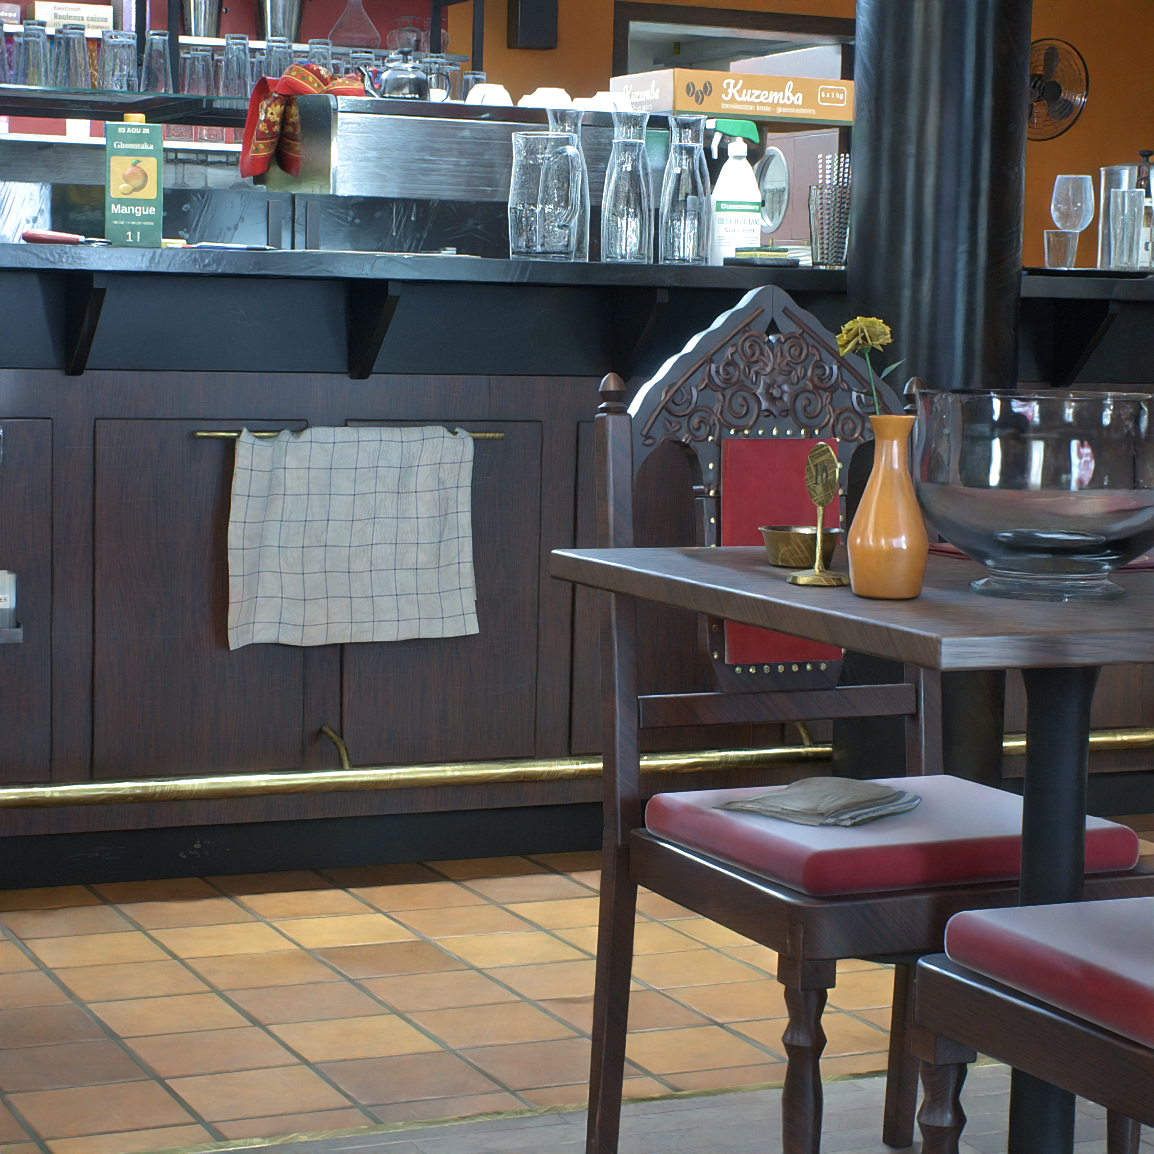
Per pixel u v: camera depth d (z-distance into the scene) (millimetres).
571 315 4846
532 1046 3670
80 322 4377
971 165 4534
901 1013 3226
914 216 4548
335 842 4803
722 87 5138
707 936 4348
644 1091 3470
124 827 4597
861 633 2208
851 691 3138
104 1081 3460
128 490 4531
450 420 4761
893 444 2348
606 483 2999
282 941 4243
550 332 4833
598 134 5001
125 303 4509
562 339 4843
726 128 4912
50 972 4021
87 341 4398
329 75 4997
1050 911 2415
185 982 3972
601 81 9741
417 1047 3652
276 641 4638
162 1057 3576
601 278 4611
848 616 2229
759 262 4743
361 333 4628
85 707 4549
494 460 4800
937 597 2383
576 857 4950
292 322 4632
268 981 3990
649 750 4985
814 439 3104
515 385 4815
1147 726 5458
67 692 4533
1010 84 4556
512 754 4871
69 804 4408
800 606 2302
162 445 4548
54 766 4537
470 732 4832
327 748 4735
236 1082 3470
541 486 4846
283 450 4578
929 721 3179
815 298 5048
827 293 5073
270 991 3934
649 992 3976
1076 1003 2218
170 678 4593
